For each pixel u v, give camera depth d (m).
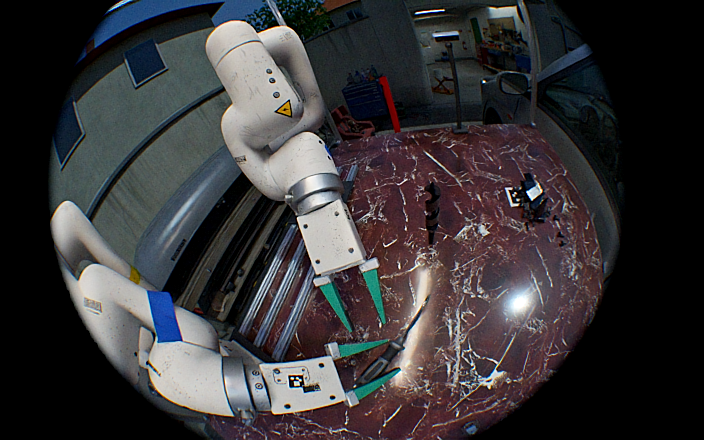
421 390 0.124
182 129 1.382
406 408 0.100
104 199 0.569
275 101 0.187
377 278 0.189
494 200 0.330
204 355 0.072
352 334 0.261
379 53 2.485
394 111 1.661
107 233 0.555
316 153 0.227
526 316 0.121
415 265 0.323
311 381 0.096
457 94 0.476
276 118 0.198
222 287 1.067
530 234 0.222
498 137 0.460
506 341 0.115
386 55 2.474
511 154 0.386
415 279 0.301
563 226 0.164
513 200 0.299
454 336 0.183
